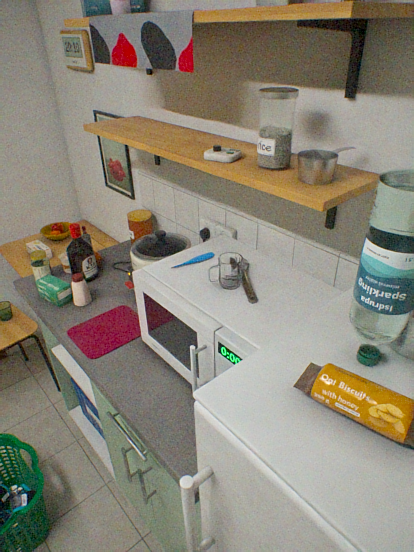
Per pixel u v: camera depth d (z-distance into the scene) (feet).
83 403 5.978
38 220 7.527
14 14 6.007
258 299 3.154
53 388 7.467
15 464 5.687
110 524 5.406
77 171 7.357
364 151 3.014
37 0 6.066
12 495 5.406
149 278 3.460
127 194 6.119
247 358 2.237
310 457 1.721
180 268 3.581
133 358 3.845
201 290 3.277
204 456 2.203
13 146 6.732
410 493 1.582
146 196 5.703
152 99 4.791
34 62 6.434
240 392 2.032
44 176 7.270
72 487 5.851
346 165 3.171
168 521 4.073
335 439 1.793
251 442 1.788
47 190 7.409
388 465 1.683
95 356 3.860
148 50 3.258
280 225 3.962
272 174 3.009
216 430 1.954
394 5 2.188
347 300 2.685
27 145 6.869
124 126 4.575
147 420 3.237
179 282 3.385
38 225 7.566
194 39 3.908
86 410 6.065
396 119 2.753
